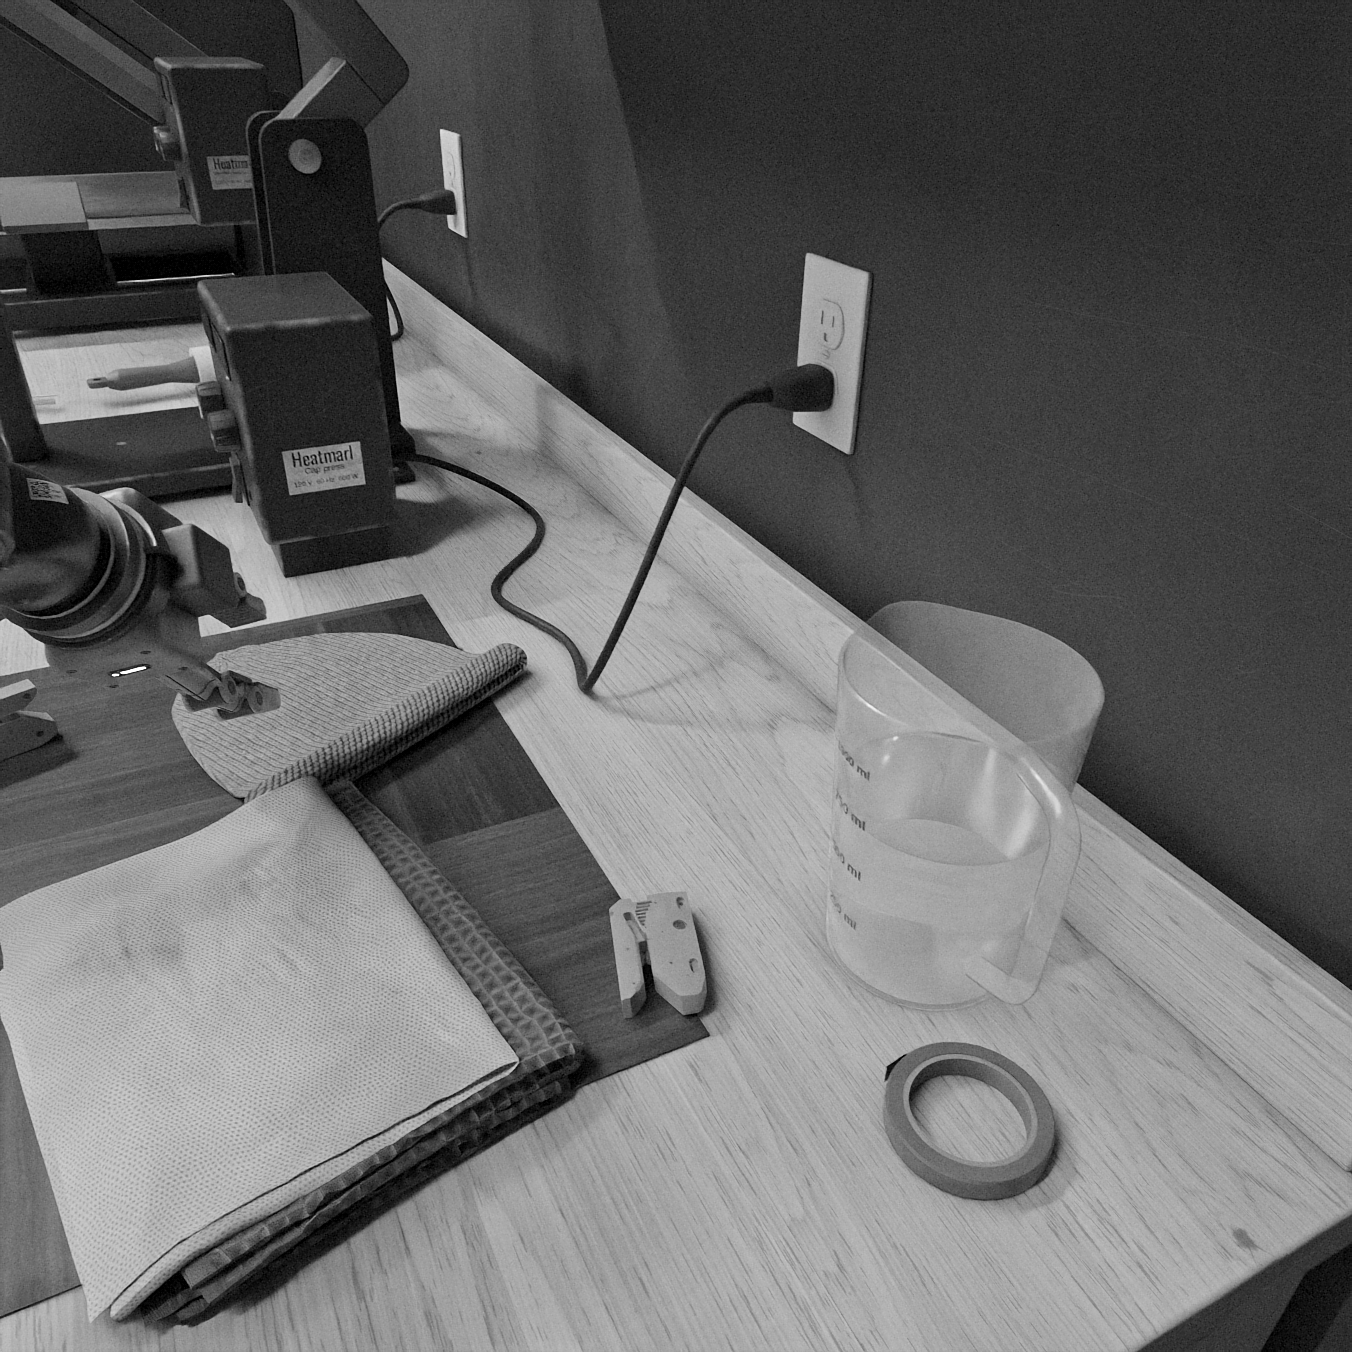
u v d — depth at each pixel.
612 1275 0.417
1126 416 0.518
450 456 1.161
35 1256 0.417
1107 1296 0.414
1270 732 0.486
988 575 0.631
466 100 1.251
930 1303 0.410
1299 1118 0.475
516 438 1.213
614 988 0.537
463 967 0.518
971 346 0.601
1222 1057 0.507
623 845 0.630
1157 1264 0.425
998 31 0.535
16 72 1.843
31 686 0.682
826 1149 0.465
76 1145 0.439
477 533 0.995
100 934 0.526
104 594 0.451
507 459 1.157
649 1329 0.400
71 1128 0.445
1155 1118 0.481
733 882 0.605
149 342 1.516
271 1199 0.409
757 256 0.775
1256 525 0.469
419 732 0.703
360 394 0.855
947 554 0.660
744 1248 0.427
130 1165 0.424
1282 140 0.422
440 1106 0.445
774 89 0.712
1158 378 0.497
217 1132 0.436
